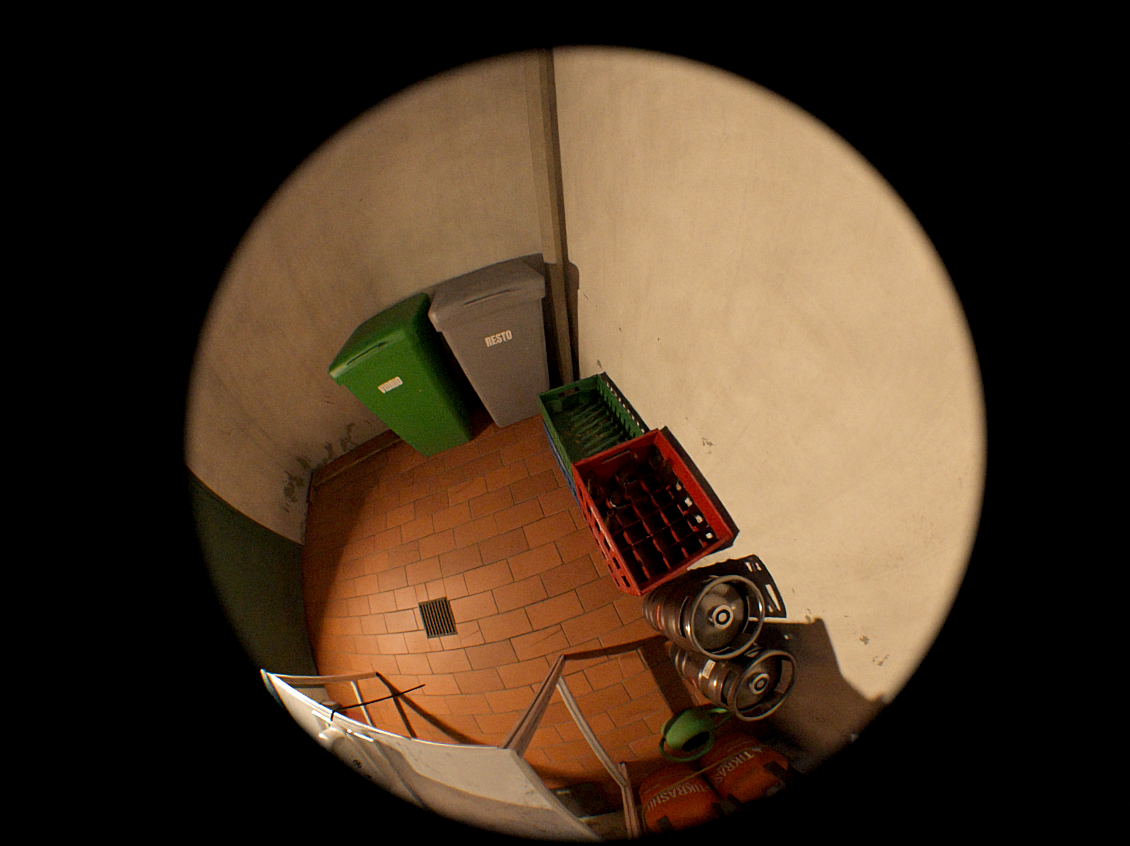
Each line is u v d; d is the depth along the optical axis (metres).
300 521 0.959
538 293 0.816
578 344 1.273
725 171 0.167
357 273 0.654
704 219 0.278
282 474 0.878
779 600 0.411
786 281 0.220
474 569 0.980
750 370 0.373
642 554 0.759
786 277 0.216
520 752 0.150
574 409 1.141
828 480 0.265
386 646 0.670
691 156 0.186
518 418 1.423
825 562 0.276
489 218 0.810
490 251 0.969
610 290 0.721
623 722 0.540
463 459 1.338
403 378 0.835
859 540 0.200
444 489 1.228
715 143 0.129
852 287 0.125
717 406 0.501
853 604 0.187
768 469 0.405
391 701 0.455
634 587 0.496
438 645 0.737
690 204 0.278
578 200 0.577
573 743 0.470
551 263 0.872
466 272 1.006
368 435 1.441
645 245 0.460
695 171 0.210
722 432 0.515
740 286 0.305
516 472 1.279
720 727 0.430
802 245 0.159
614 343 0.871
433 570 0.962
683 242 0.358
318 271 0.475
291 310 0.483
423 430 1.134
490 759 0.112
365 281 0.718
